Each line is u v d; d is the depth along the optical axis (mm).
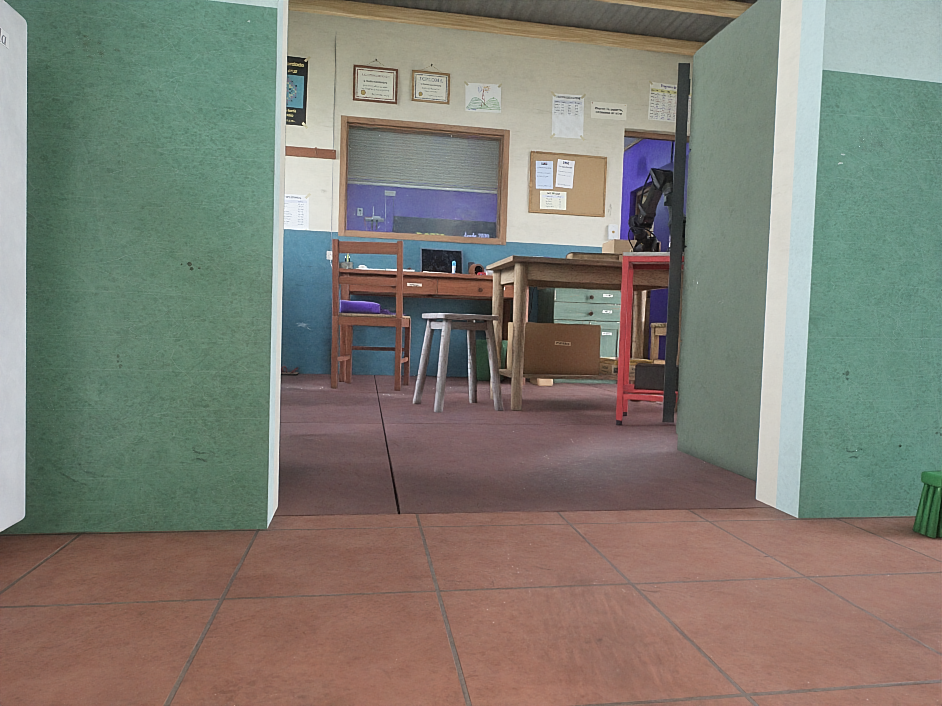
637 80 5171
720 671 735
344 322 3784
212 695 655
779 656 774
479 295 4383
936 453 1425
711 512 1396
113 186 1118
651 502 1463
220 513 1173
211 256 1150
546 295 4880
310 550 1082
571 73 5077
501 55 4977
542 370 3149
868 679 728
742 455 1769
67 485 1127
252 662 721
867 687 711
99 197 1115
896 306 1390
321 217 4805
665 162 6629
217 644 759
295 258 4786
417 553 1085
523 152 5041
